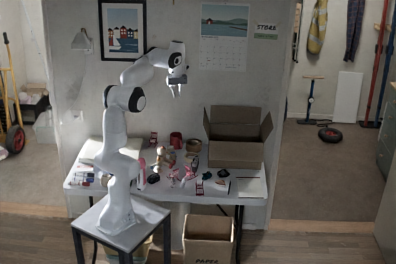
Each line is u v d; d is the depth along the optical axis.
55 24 2.815
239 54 2.847
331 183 4.087
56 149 4.474
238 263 2.959
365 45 4.805
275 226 3.539
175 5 2.727
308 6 4.645
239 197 2.621
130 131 3.162
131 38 2.823
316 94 5.118
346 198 3.886
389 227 3.151
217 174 2.821
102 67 2.944
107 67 2.942
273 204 3.796
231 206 3.426
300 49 4.876
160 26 2.795
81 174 2.751
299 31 4.713
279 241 3.391
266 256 3.246
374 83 4.871
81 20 2.797
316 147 4.659
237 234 2.871
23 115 4.829
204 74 2.933
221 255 2.853
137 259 2.927
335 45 4.829
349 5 4.532
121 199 2.276
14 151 4.259
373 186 4.054
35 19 4.853
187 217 3.024
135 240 2.238
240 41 2.806
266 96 2.983
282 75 2.907
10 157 4.311
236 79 2.938
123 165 2.156
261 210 3.430
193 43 2.837
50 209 3.629
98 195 2.661
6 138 4.196
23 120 4.879
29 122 4.866
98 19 2.790
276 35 2.782
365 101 5.122
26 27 4.901
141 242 2.267
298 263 3.185
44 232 3.385
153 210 2.454
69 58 2.924
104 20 2.772
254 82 2.941
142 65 2.167
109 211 2.285
